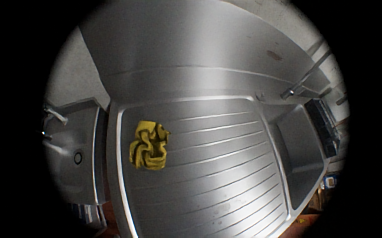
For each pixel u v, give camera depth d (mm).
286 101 534
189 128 331
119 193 202
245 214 240
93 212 514
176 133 313
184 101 370
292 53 280
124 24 138
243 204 255
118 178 219
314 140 501
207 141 324
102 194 225
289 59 312
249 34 220
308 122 548
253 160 323
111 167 225
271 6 135
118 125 282
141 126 248
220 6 148
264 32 211
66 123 246
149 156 252
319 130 510
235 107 407
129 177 234
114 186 206
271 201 265
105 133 351
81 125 266
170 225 199
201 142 319
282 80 438
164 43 216
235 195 265
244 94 446
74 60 144
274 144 366
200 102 382
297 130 648
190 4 139
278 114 656
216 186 270
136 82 288
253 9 152
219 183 275
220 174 288
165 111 339
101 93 283
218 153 314
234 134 354
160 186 241
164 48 229
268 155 346
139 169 250
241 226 220
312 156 509
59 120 213
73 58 138
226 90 430
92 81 227
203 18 174
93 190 196
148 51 223
